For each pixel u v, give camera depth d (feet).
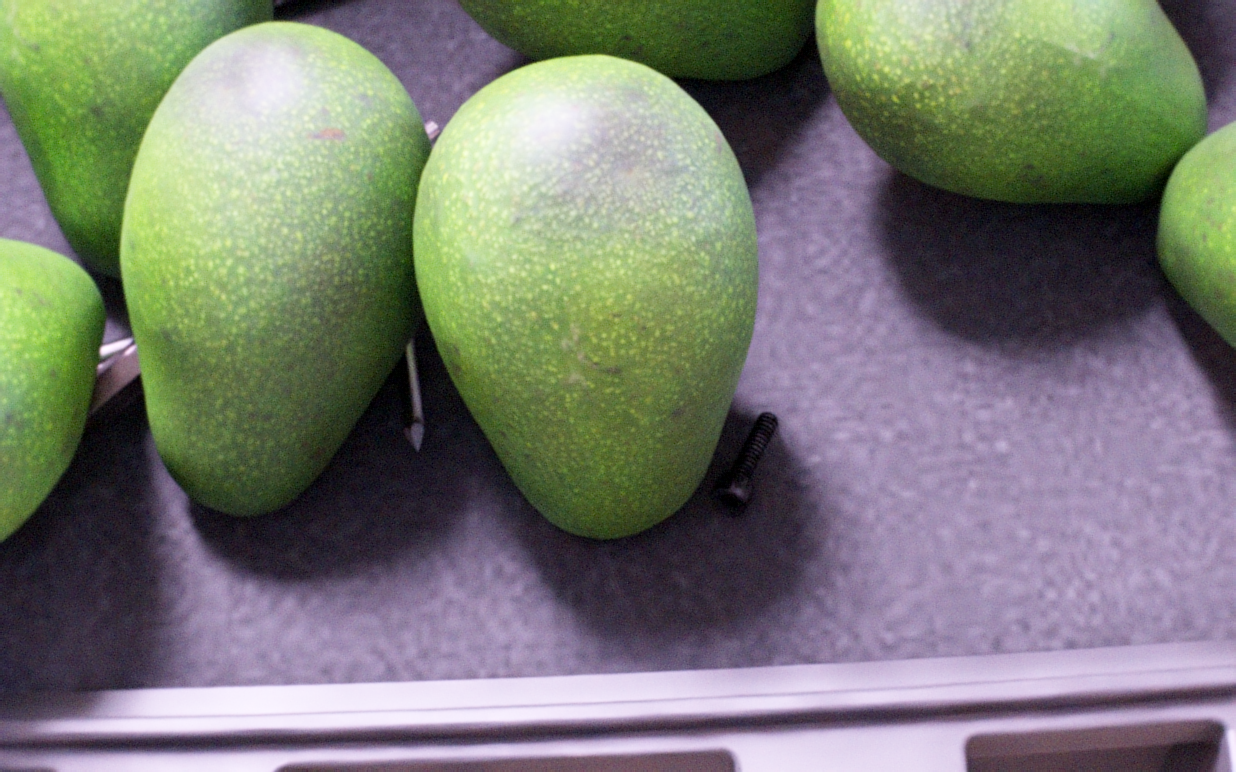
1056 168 1.496
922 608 1.471
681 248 1.309
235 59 1.387
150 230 1.382
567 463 1.390
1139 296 1.590
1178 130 1.542
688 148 1.317
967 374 1.562
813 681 1.409
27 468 1.321
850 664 1.414
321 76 1.373
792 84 1.696
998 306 1.590
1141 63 1.483
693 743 1.390
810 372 1.566
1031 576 1.480
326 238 1.362
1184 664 1.406
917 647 1.455
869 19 1.443
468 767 1.397
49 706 1.412
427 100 1.698
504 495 1.523
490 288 1.314
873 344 1.576
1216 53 1.704
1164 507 1.503
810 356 1.572
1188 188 1.481
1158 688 1.382
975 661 1.413
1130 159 1.523
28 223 1.652
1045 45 1.433
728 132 1.674
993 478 1.519
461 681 1.416
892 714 1.389
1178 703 1.392
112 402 1.528
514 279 1.304
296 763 1.390
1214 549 1.485
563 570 1.492
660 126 1.311
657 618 1.473
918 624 1.464
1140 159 1.530
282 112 1.357
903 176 1.650
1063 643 1.453
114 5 1.462
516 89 1.319
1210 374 1.555
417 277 1.388
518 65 1.713
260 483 1.443
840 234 1.624
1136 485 1.512
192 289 1.371
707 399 1.381
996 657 1.414
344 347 1.402
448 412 1.557
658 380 1.340
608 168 1.293
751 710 1.383
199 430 1.424
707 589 1.482
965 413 1.546
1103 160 1.507
